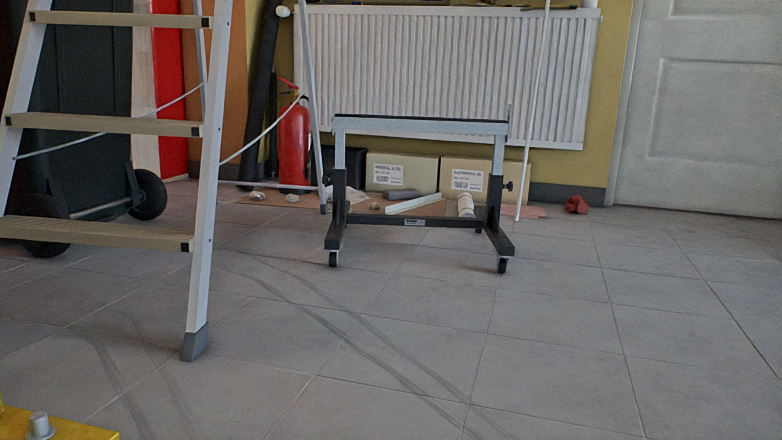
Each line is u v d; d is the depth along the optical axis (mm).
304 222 2207
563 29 2408
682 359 1245
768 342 1344
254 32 2755
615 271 1795
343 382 1097
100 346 1195
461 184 2684
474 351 1241
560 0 2504
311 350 1216
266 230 2079
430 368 1162
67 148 1743
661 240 2165
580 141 2505
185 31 2766
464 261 1830
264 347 1220
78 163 1797
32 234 1220
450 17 2521
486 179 2645
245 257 1781
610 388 1116
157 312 1367
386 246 1951
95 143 1854
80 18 1282
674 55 2516
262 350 1207
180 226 2084
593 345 1292
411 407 1025
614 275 1758
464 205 2337
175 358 1160
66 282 1525
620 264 1865
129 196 2038
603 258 1919
